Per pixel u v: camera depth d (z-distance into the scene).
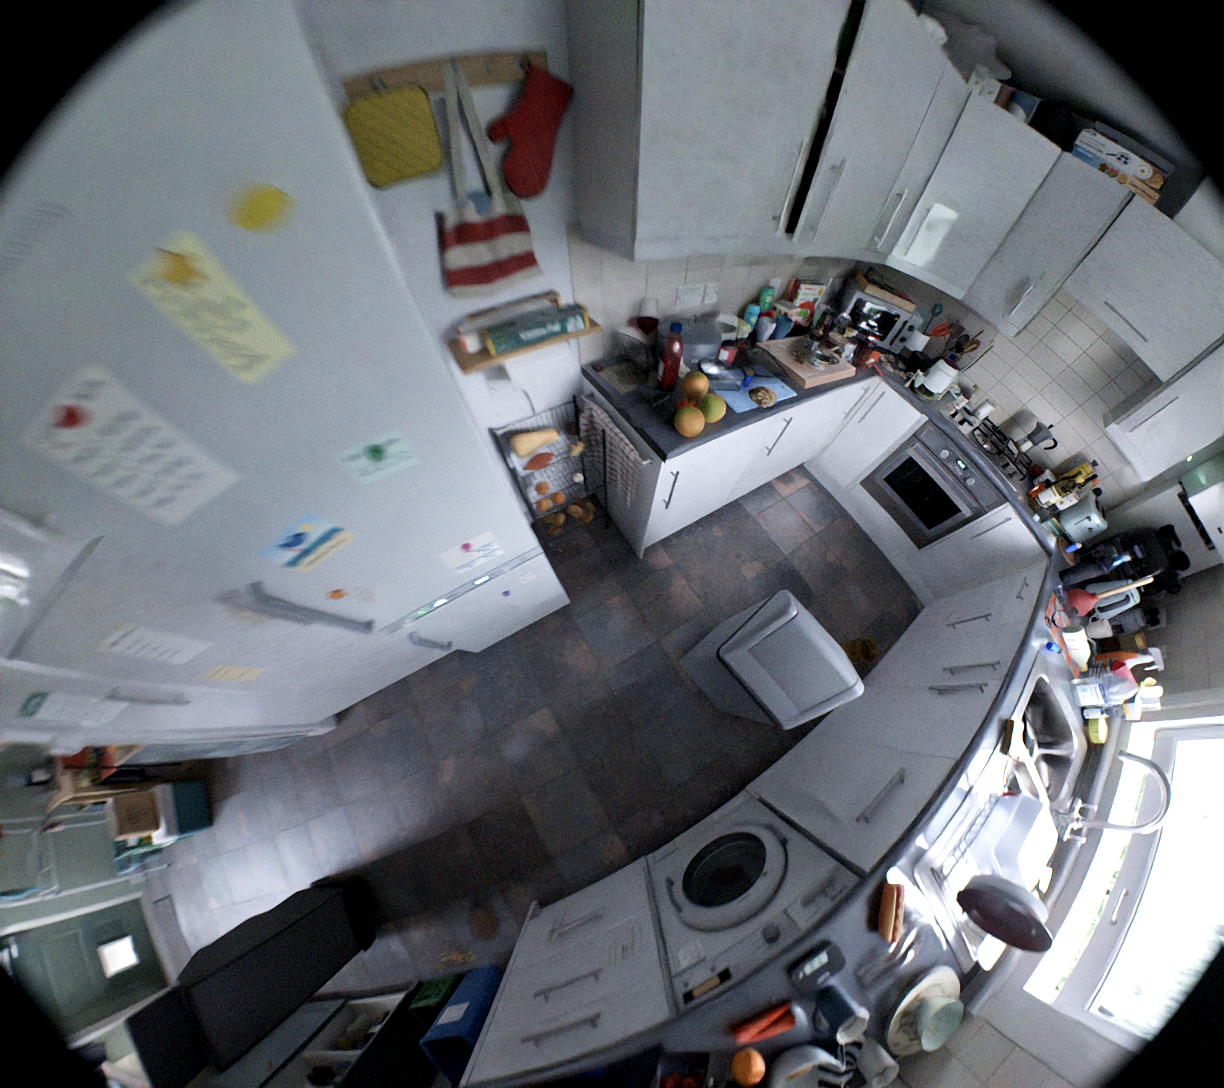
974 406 1.134
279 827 1.053
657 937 0.617
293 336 0.209
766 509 1.878
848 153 0.393
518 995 0.515
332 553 0.471
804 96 0.277
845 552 1.745
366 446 0.363
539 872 1.087
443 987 0.736
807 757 1.081
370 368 0.287
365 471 0.393
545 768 1.291
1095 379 0.520
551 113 0.353
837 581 1.664
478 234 0.533
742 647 0.842
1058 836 0.315
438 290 0.637
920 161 0.423
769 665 0.798
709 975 0.440
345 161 0.118
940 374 0.967
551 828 1.176
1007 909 0.228
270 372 0.219
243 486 0.284
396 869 1.046
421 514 0.533
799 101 0.289
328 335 0.231
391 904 0.963
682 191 0.457
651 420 0.950
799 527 1.822
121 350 0.097
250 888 0.856
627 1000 0.423
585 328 0.765
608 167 0.436
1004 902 0.234
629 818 1.195
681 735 1.349
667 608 1.613
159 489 0.201
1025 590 0.805
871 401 1.331
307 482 0.346
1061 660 0.566
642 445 1.003
